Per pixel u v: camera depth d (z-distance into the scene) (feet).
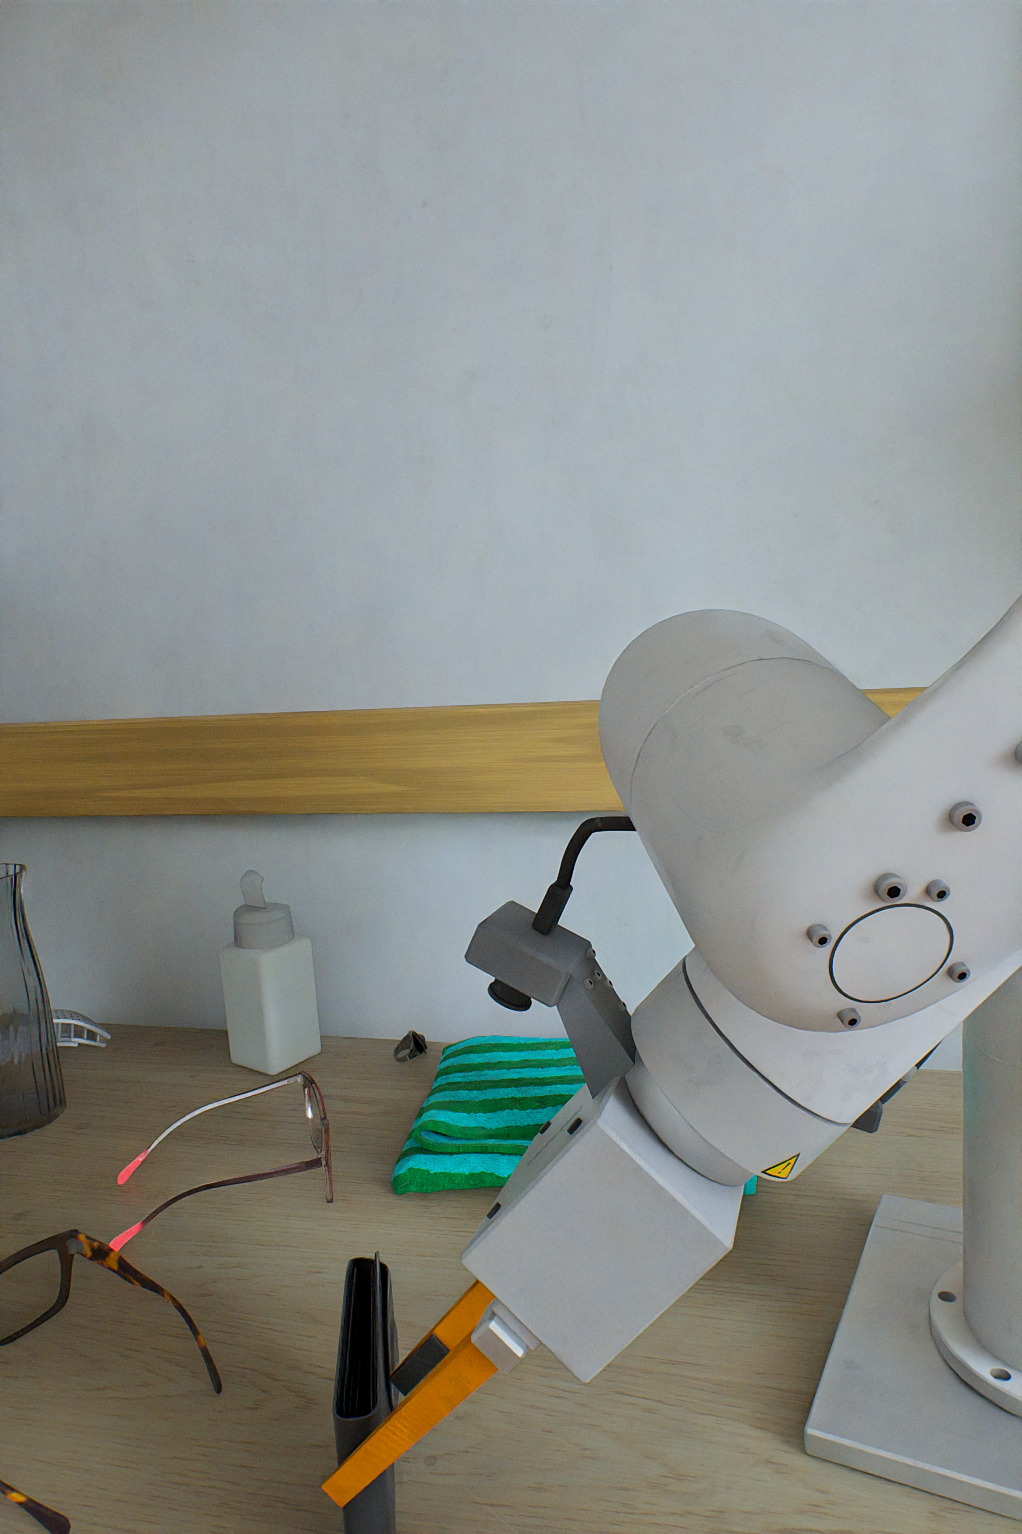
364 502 3.061
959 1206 2.130
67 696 3.447
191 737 3.180
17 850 3.600
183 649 3.301
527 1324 1.136
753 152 2.635
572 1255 1.111
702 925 0.808
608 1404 1.661
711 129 2.653
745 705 0.873
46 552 3.384
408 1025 3.290
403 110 2.856
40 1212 2.330
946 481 2.631
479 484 2.959
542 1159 1.182
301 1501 1.514
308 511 3.113
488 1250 1.139
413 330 2.943
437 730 2.958
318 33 2.887
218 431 3.153
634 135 2.705
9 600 3.451
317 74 2.905
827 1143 1.107
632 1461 1.547
